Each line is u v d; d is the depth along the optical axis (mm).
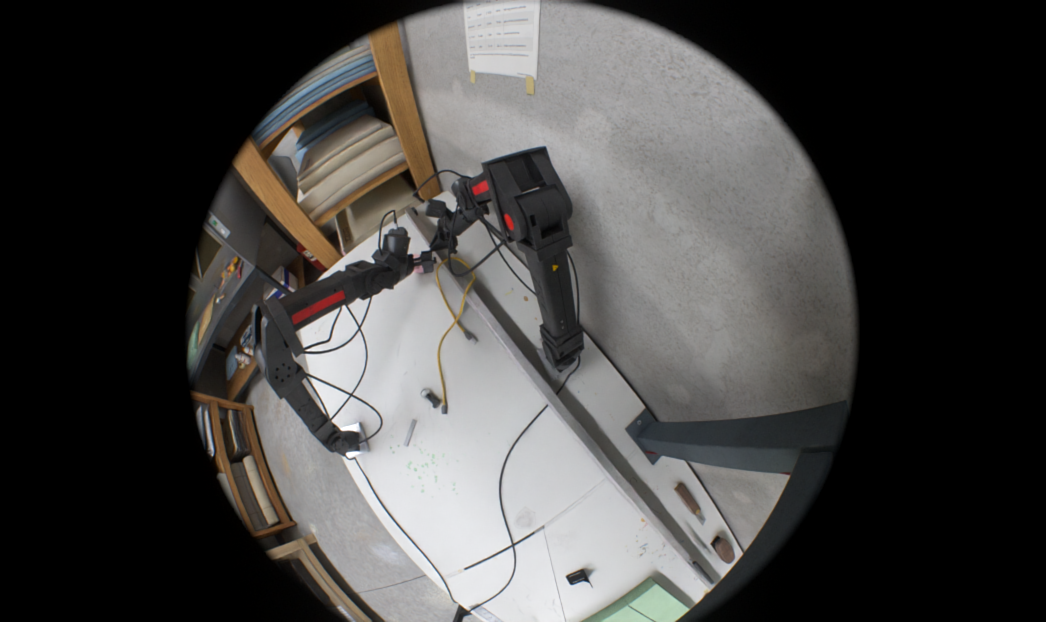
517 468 497
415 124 549
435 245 578
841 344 76
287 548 555
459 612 701
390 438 509
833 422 67
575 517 453
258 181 277
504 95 275
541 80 205
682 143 151
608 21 71
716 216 176
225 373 1168
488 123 368
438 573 375
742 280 188
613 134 210
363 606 680
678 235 239
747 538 314
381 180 689
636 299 391
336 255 759
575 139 261
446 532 431
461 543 422
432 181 820
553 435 525
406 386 556
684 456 344
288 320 214
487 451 510
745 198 132
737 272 190
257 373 1353
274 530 623
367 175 658
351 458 442
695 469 493
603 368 579
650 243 289
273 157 695
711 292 241
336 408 524
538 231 281
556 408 487
